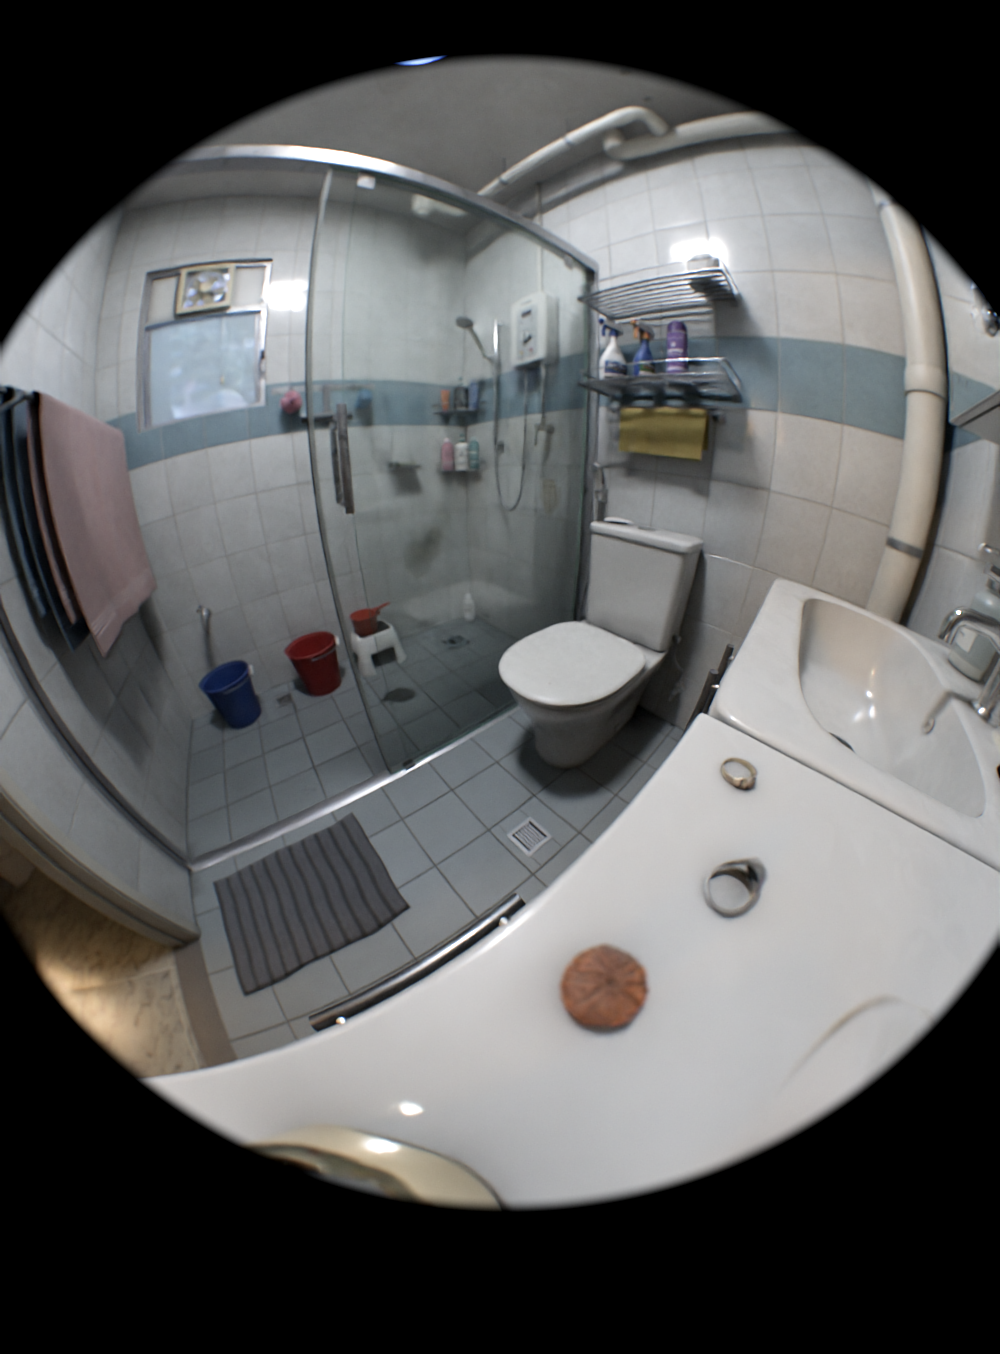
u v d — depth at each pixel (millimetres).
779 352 503
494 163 440
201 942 378
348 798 942
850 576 598
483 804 966
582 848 816
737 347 586
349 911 602
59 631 335
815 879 71
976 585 176
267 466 1081
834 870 71
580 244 697
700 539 925
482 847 827
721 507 857
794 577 742
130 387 487
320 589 1483
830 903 60
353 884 677
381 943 543
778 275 356
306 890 629
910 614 432
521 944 75
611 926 78
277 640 1405
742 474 764
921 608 378
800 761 131
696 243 449
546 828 884
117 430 472
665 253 538
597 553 1097
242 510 1080
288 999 343
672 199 370
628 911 82
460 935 148
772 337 492
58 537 254
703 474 861
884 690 287
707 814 113
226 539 1074
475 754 1160
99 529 443
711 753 144
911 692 220
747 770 131
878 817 82
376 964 489
